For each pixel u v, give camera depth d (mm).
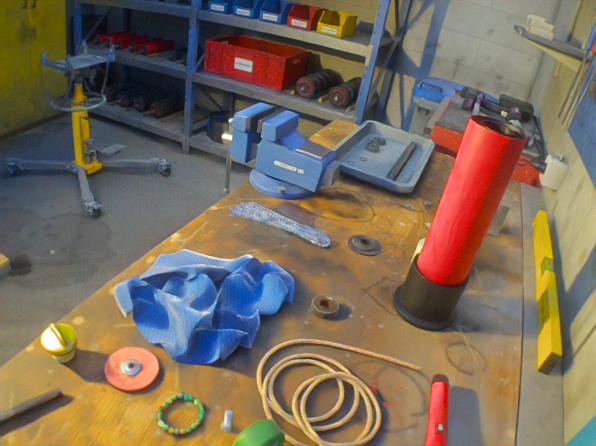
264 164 1037
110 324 629
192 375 582
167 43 3133
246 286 724
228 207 959
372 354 660
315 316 721
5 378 506
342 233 945
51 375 531
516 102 1832
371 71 2271
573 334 704
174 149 3148
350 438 538
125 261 2044
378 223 1005
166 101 3240
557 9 2163
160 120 3222
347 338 690
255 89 2624
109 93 3343
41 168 2526
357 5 2677
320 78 2701
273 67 2603
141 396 538
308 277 803
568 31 1614
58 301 1746
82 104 2343
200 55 2938
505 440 557
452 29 2499
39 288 1782
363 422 562
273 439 457
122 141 3138
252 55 2622
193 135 3097
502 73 2490
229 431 519
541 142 1590
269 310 696
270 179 1034
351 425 556
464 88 1930
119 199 2483
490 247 998
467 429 569
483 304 814
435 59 2635
